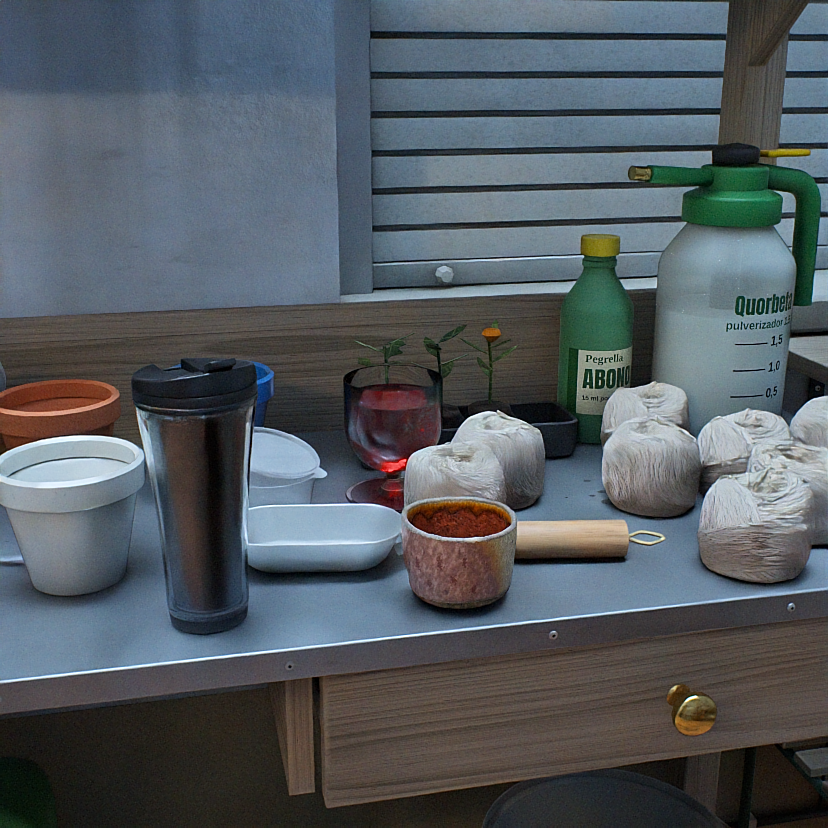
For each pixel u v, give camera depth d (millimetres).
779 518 737
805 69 1324
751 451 872
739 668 768
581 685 742
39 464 778
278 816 1318
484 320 1100
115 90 1045
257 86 1073
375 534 808
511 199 1288
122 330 1023
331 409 1091
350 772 721
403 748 725
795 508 742
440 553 695
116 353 1028
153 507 889
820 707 794
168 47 1045
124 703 1232
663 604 727
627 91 1281
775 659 773
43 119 1038
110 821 1270
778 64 1075
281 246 1123
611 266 1006
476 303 1093
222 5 1045
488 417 912
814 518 760
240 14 1050
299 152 1100
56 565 726
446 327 1093
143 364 1036
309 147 1101
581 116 1279
